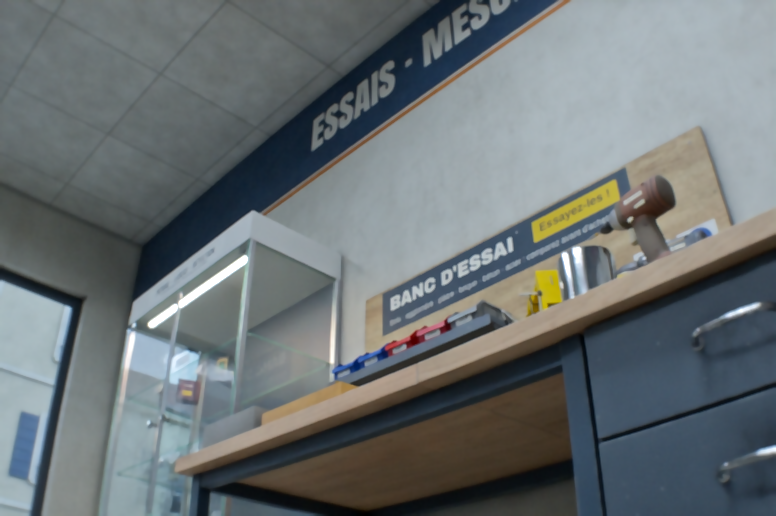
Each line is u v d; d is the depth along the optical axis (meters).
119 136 3.841
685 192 1.791
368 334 2.560
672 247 1.299
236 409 2.257
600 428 1.013
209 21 3.184
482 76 2.662
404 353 2.114
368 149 3.067
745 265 0.932
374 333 2.537
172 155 3.988
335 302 2.778
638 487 0.931
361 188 2.993
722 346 0.916
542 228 2.128
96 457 3.971
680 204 1.791
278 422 1.570
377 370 2.175
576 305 1.093
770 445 0.816
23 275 4.138
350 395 1.420
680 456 0.903
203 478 1.810
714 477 0.856
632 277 1.034
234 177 4.024
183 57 3.367
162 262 4.386
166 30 3.220
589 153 2.125
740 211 1.674
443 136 2.704
